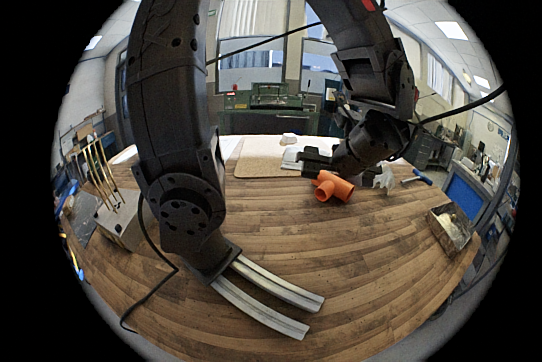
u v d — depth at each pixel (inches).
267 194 12.00
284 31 60.08
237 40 62.37
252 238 8.23
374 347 2.01
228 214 9.73
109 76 37.11
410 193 12.62
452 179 28.59
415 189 13.31
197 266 4.62
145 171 2.53
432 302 2.71
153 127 2.15
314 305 4.33
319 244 8.07
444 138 88.94
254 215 9.90
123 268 3.51
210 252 4.71
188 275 5.32
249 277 5.43
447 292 2.52
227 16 48.86
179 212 2.82
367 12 2.00
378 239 8.08
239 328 3.53
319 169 9.21
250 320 4.00
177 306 3.53
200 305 4.08
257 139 23.51
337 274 6.27
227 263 5.67
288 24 58.41
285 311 4.57
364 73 4.04
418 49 56.15
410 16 27.92
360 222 9.55
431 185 14.18
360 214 10.27
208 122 3.89
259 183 13.27
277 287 5.20
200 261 4.49
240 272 5.71
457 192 25.72
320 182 12.24
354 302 4.70
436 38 30.11
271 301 5.00
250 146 20.67
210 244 4.64
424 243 6.91
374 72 3.49
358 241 8.12
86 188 6.81
